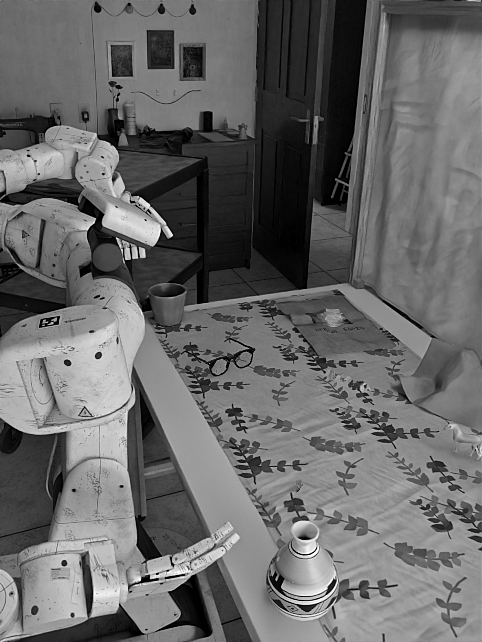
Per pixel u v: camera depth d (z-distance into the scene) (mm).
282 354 1677
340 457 1300
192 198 3866
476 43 1488
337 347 1716
